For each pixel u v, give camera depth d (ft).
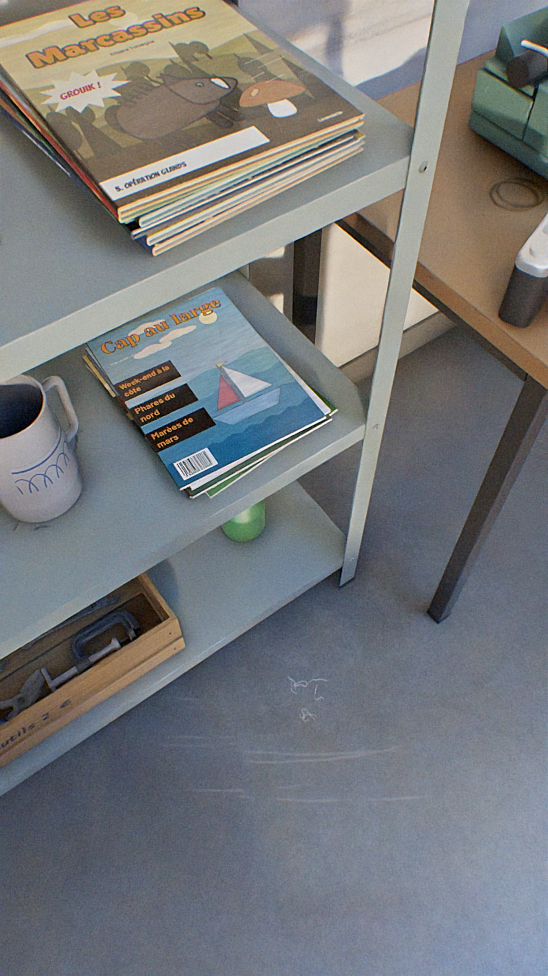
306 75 2.060
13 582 2.767
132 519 2.912
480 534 3.492
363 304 4.809
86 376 3.319
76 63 2.106
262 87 2.029
